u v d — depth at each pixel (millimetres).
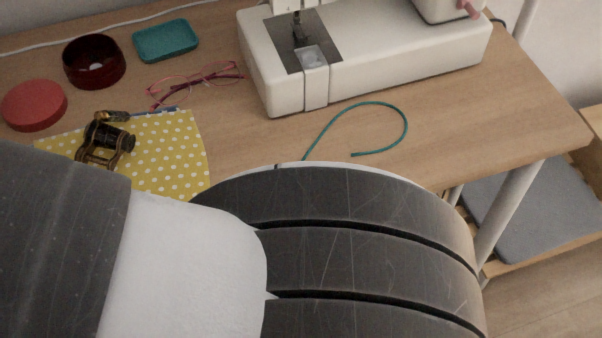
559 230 1317
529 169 781
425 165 679
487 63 784
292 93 687
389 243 98
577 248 1447
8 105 714
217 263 91
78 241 81
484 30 720
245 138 704
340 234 97
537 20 1223
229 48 801
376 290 92
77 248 81
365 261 95
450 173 672
